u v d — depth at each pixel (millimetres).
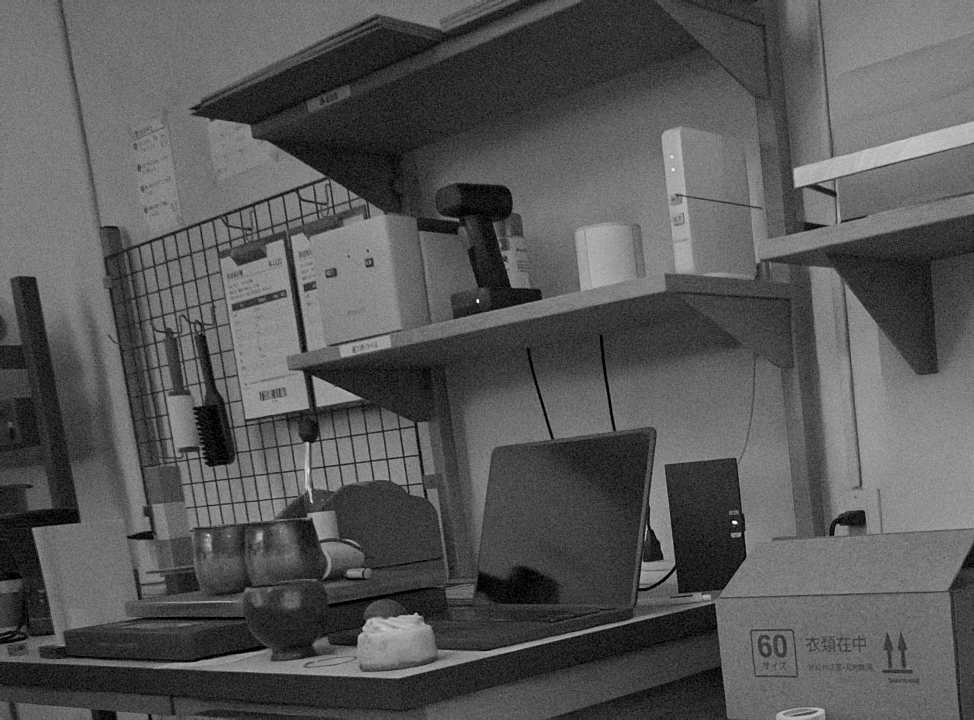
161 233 2731
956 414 1688
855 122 1488
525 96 1898
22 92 2967
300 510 2133
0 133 3064
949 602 1219
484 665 1308
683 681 1650
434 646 1314
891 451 1758
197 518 2746
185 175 2638
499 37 1635
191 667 1472
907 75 1441
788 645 1324
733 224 1701
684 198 1626
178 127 2622
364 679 1257
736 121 1809
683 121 1863
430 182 2206
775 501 1892
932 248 1554
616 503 1553
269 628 1419
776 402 1858
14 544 2052
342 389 2334
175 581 2177
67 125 2876
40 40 2878
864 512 1790
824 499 1839
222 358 2580
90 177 2847
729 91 1806
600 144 1964
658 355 1974
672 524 1736
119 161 2777
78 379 3060
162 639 1527
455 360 2138
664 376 1974
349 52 1701
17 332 2913
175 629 1549
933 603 1228
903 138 1456
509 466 1704
